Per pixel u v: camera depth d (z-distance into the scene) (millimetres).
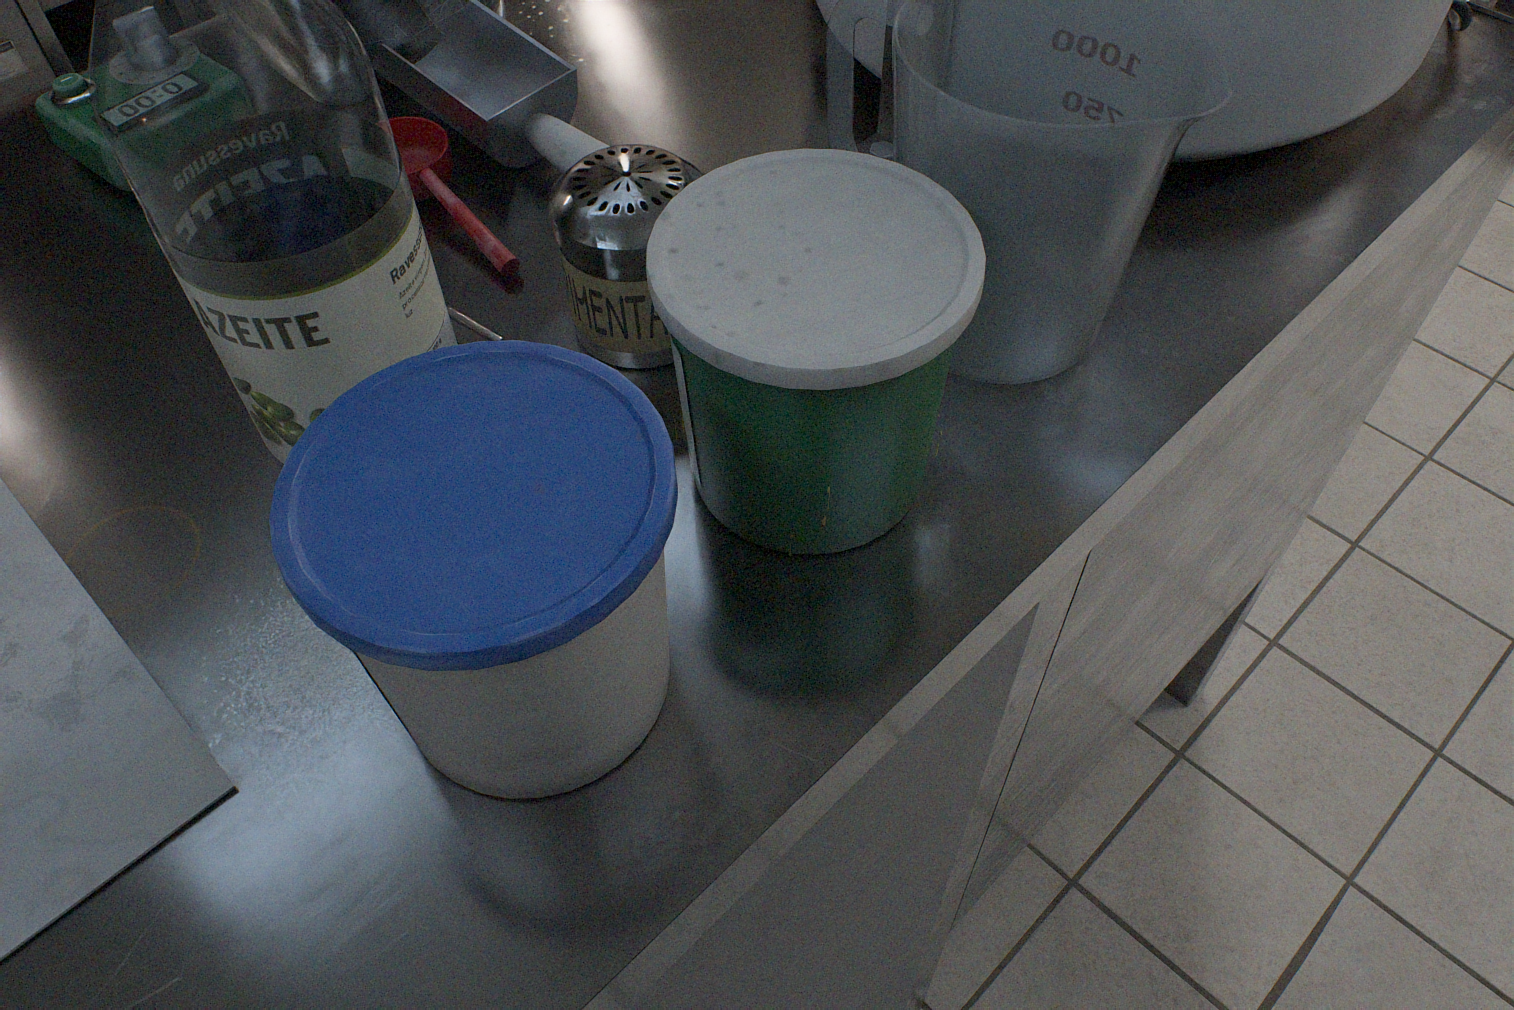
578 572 327
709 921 417
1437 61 697
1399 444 1689
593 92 688
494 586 325
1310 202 615
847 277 404
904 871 655
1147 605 747
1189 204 616
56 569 473
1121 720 1000
